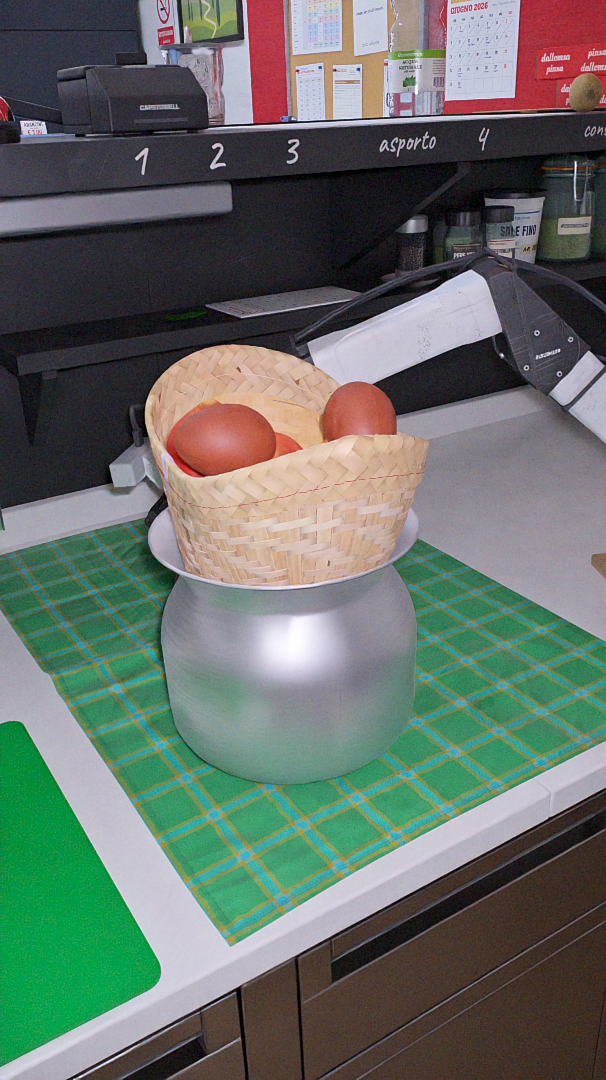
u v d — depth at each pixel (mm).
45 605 1089
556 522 1250
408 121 1045
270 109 2898
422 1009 813
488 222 1371
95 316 1216
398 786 776
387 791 771
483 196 1448
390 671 749
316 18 2559
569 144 1157
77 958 625
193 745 784
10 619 1061
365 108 2480
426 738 833
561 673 920
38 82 3345
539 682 907
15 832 738
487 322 874
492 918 822
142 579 1140
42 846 722
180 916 660
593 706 868
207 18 3071
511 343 872
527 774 784
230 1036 684
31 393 1147
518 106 2040
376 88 2420
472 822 735
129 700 905
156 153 889
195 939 641
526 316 862
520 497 1333
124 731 860
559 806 778
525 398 1667
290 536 645
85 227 890
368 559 694
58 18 3306
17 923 654
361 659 726
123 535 1262
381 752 783
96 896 674
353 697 731
